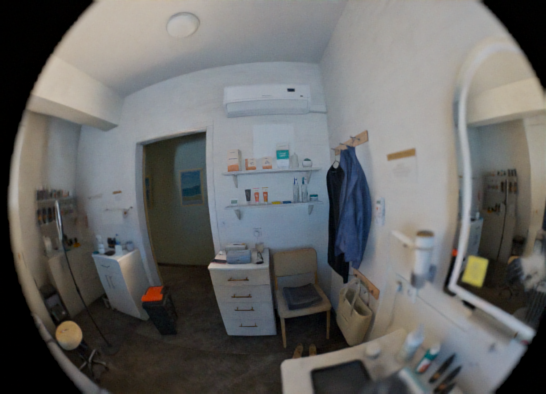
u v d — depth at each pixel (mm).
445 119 376
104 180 1374
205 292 2127
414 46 364
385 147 777
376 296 859
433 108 415
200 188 2793
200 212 2839
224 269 1211
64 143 849
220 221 1590
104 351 485
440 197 463
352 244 984
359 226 999
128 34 440
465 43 137
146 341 953
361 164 1056
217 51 1165
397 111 625
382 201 835
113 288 1120
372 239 972
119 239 1394
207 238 2893
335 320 1549
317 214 1688
